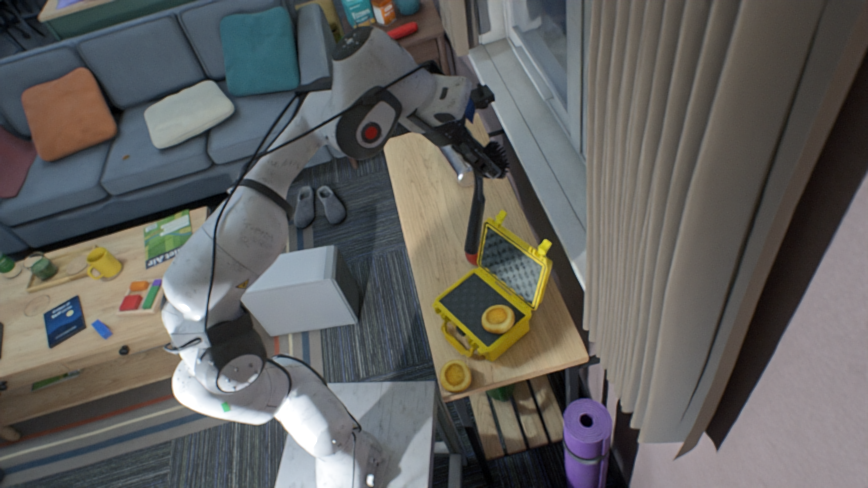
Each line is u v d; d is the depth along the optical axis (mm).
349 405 1452
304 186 3004
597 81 609
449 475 1722
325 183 2983
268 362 1002
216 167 2776
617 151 612
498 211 1574
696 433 800
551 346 1269
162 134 2636
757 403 696
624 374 880
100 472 2141
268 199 789
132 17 3014
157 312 1983
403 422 1390
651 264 622
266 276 2167
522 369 1247
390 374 2150
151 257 2174
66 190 2695
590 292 957
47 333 2008
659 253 575
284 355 1138
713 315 599
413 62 792
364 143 779
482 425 1694
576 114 1341
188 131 2662
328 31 2987
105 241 2306
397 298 2381
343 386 1492
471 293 1331
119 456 2168
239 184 772
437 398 1456
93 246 2261
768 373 649
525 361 1258
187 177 2779
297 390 1065
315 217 2824
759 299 620
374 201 2810
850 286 474
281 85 2773
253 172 818
